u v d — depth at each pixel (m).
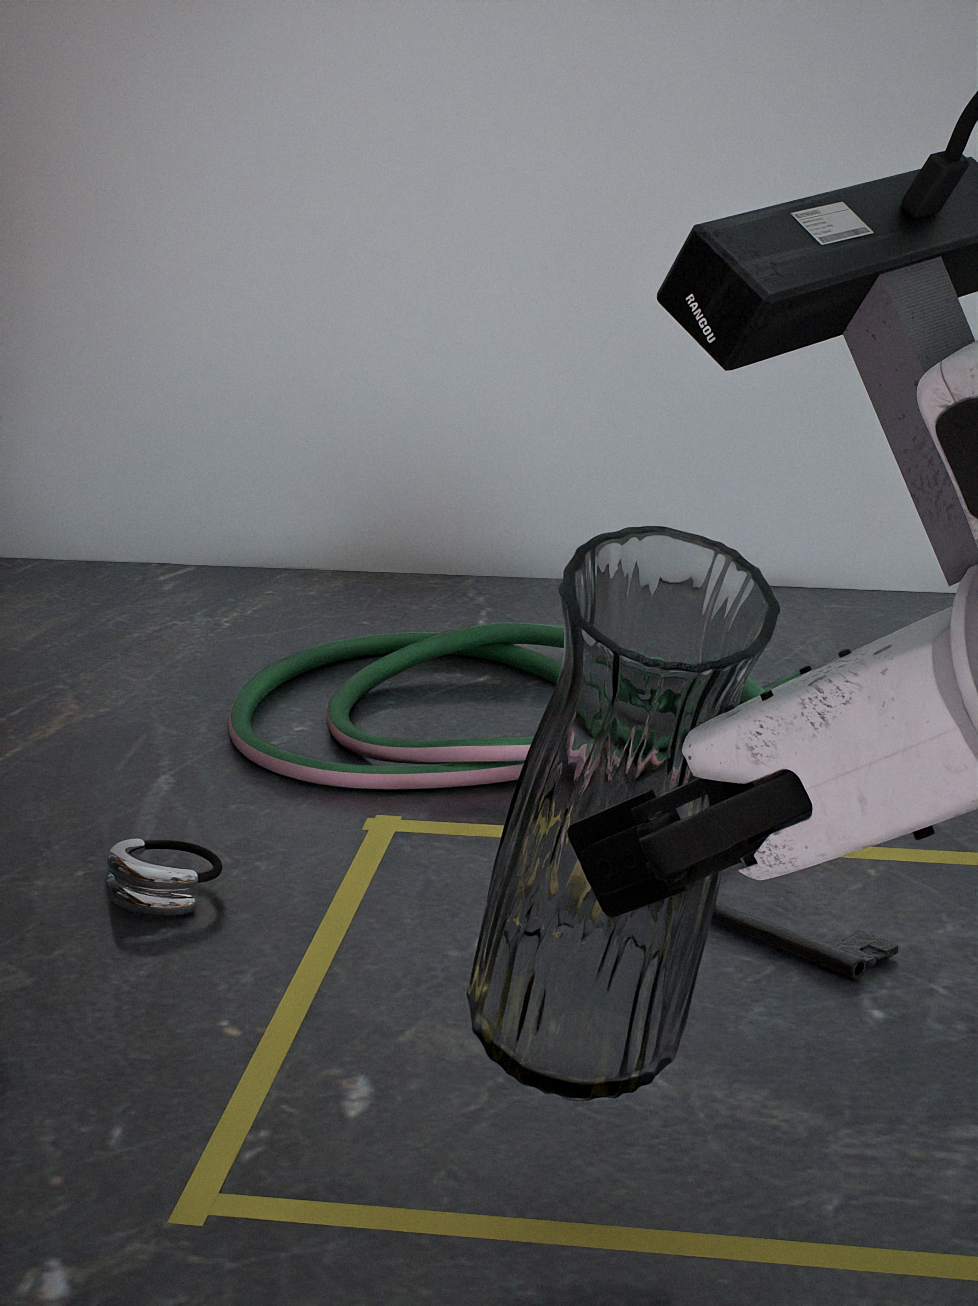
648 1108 0.859
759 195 1.336
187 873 1.008
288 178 1.377
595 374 1.393
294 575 1.460
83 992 0.949
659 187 1.344
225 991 0.948
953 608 0.569
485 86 1.337
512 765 1.140
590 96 1.330
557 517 1.432
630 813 0.662
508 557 1.447
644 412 1.397
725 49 1.308
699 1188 0.809
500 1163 0.825
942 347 0.576
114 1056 0.900
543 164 1.349
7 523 1.494
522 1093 0.870
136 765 1.173
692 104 1.322
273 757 1.154
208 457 1.454
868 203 0.585
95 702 1.257
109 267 1.416
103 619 1.386
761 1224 0.788
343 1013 0.929
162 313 1.422
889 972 0.956
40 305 1.433
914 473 0.582
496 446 1.420
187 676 1.293
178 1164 0.828
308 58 1.348
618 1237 0.782
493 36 1.326
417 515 1.446
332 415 1.430
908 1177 0.814
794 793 0.597
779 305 0.542
